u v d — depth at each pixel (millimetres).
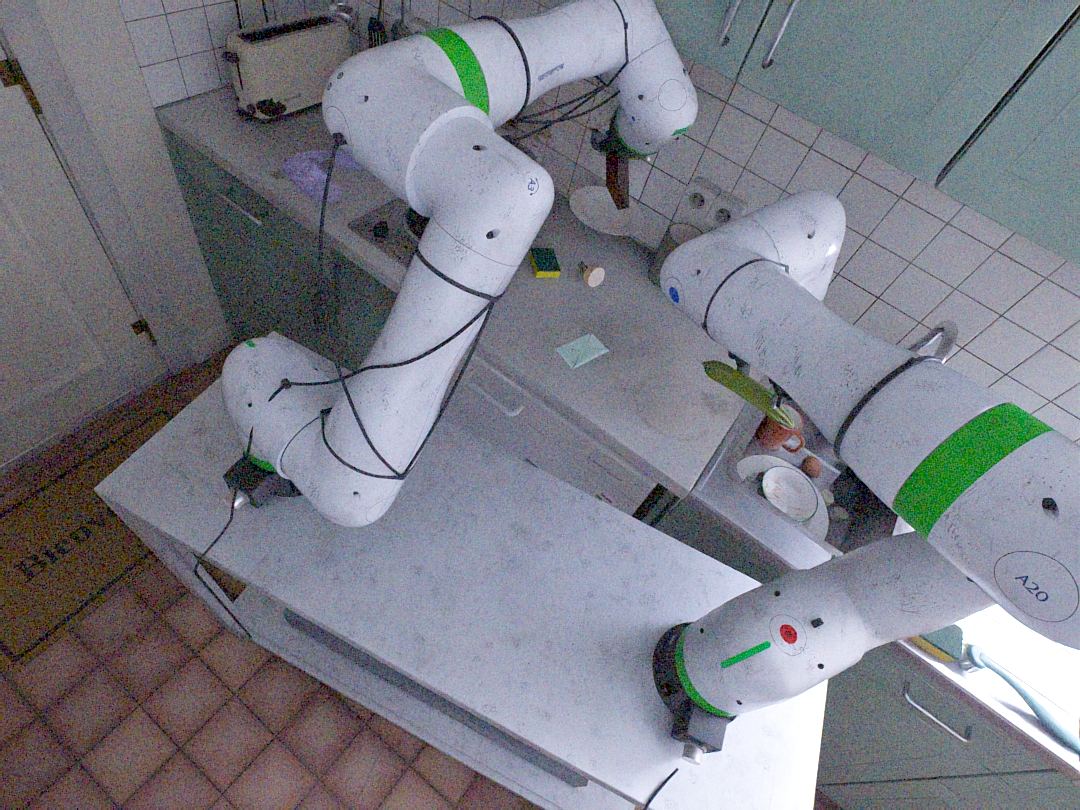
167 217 1616
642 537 995
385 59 568
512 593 889
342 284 1413
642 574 954
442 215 548
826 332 520
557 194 1545
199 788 1349
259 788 1374
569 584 917
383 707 1412
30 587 1510
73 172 1334
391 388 625
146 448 900
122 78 1312
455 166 530
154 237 1619
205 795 1343
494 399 1227
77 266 1488
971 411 415
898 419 440
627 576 946
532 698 807
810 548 1056
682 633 836
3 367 1478
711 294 609
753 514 1074
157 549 1002
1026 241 1008
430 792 1443
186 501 865
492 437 1391
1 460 1632
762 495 1233
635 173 1388
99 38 1228
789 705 877
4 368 1481
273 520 877
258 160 1366
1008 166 717
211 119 1423
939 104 721
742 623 686
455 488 974
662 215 1414
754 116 1153
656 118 817
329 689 1530
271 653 1550
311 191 1327
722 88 1157
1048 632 368
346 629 808
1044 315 1059
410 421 649
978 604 610
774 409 924
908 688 1043
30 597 1496
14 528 1585
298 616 1390
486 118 581
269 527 869
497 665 823
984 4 642
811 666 673
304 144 1441
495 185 519
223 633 1553
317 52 1442
